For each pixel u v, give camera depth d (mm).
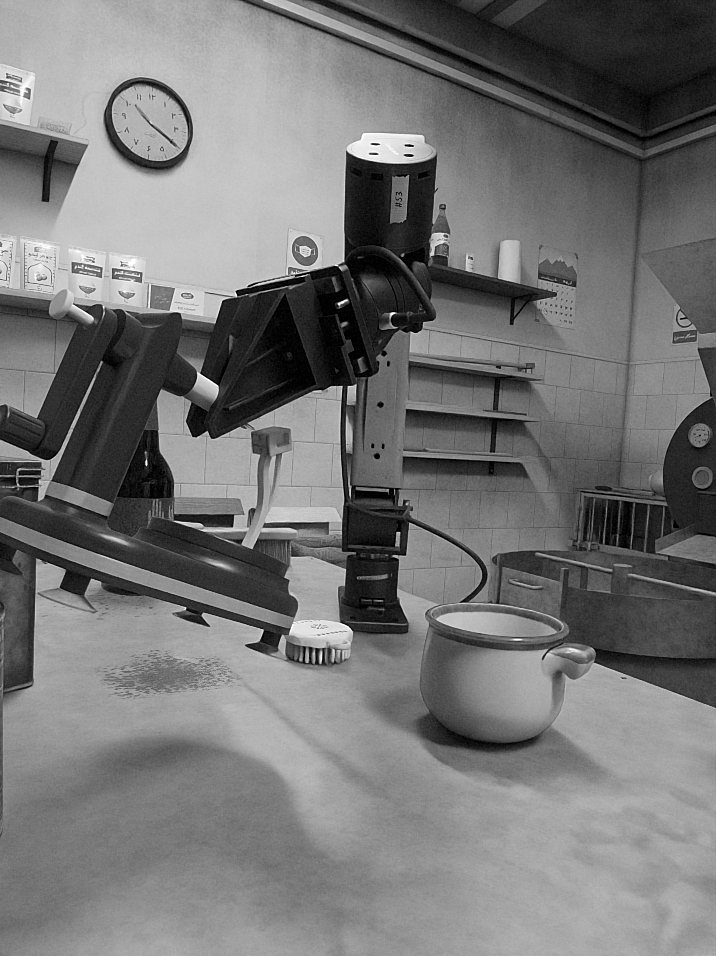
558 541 3959
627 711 554
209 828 352
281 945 271
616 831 371
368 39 3047
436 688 476
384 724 502
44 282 2356
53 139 2298
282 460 3042
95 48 2518
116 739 448
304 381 441
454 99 3357
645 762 460
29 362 2497
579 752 471
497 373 3445
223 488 2914
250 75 2828
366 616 772
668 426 3906
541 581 1952
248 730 476
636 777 437
